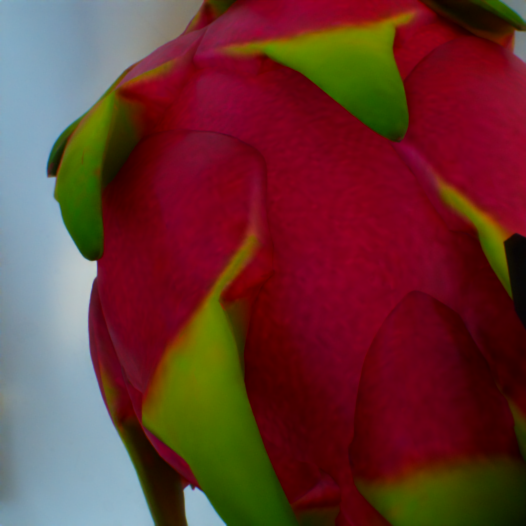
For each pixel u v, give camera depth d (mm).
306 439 90
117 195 109
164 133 111
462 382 82
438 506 75
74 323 207
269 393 93
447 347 85
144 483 115
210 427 80
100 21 170
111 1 168
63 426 224
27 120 179
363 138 97
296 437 91
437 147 93
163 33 173
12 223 191
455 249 92
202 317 86
